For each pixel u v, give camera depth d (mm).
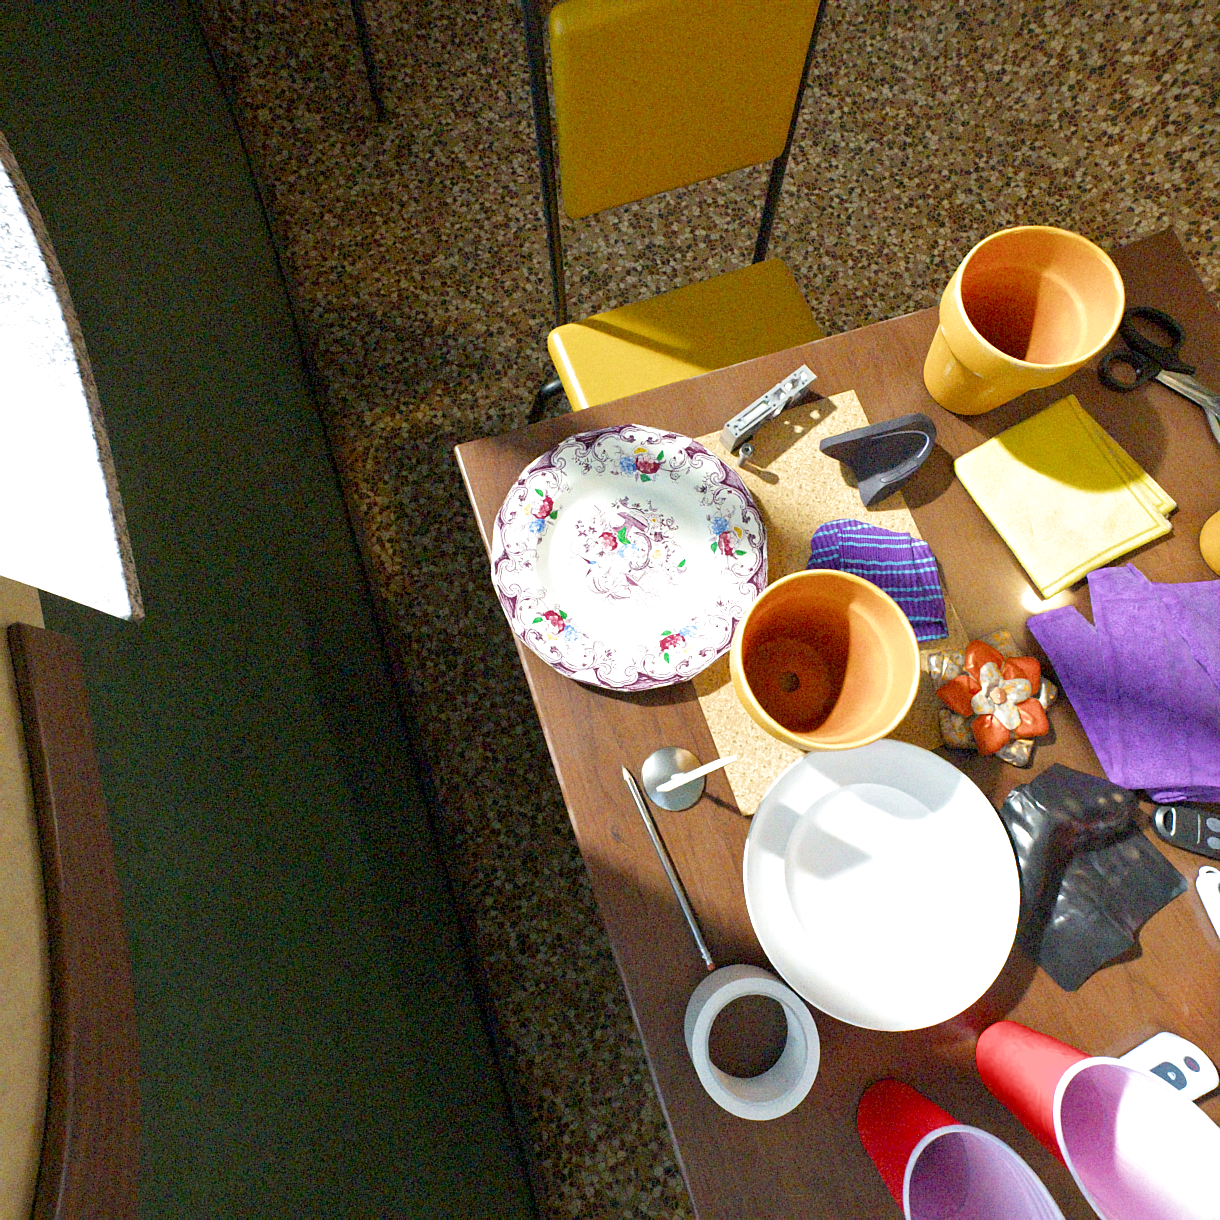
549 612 681
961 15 1834
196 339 864
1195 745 635
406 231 1667
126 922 421
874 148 1755
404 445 1545
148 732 501
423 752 1376
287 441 1140
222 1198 448
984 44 1818
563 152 842
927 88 1794
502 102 1757
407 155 1715
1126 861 658
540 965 1319
